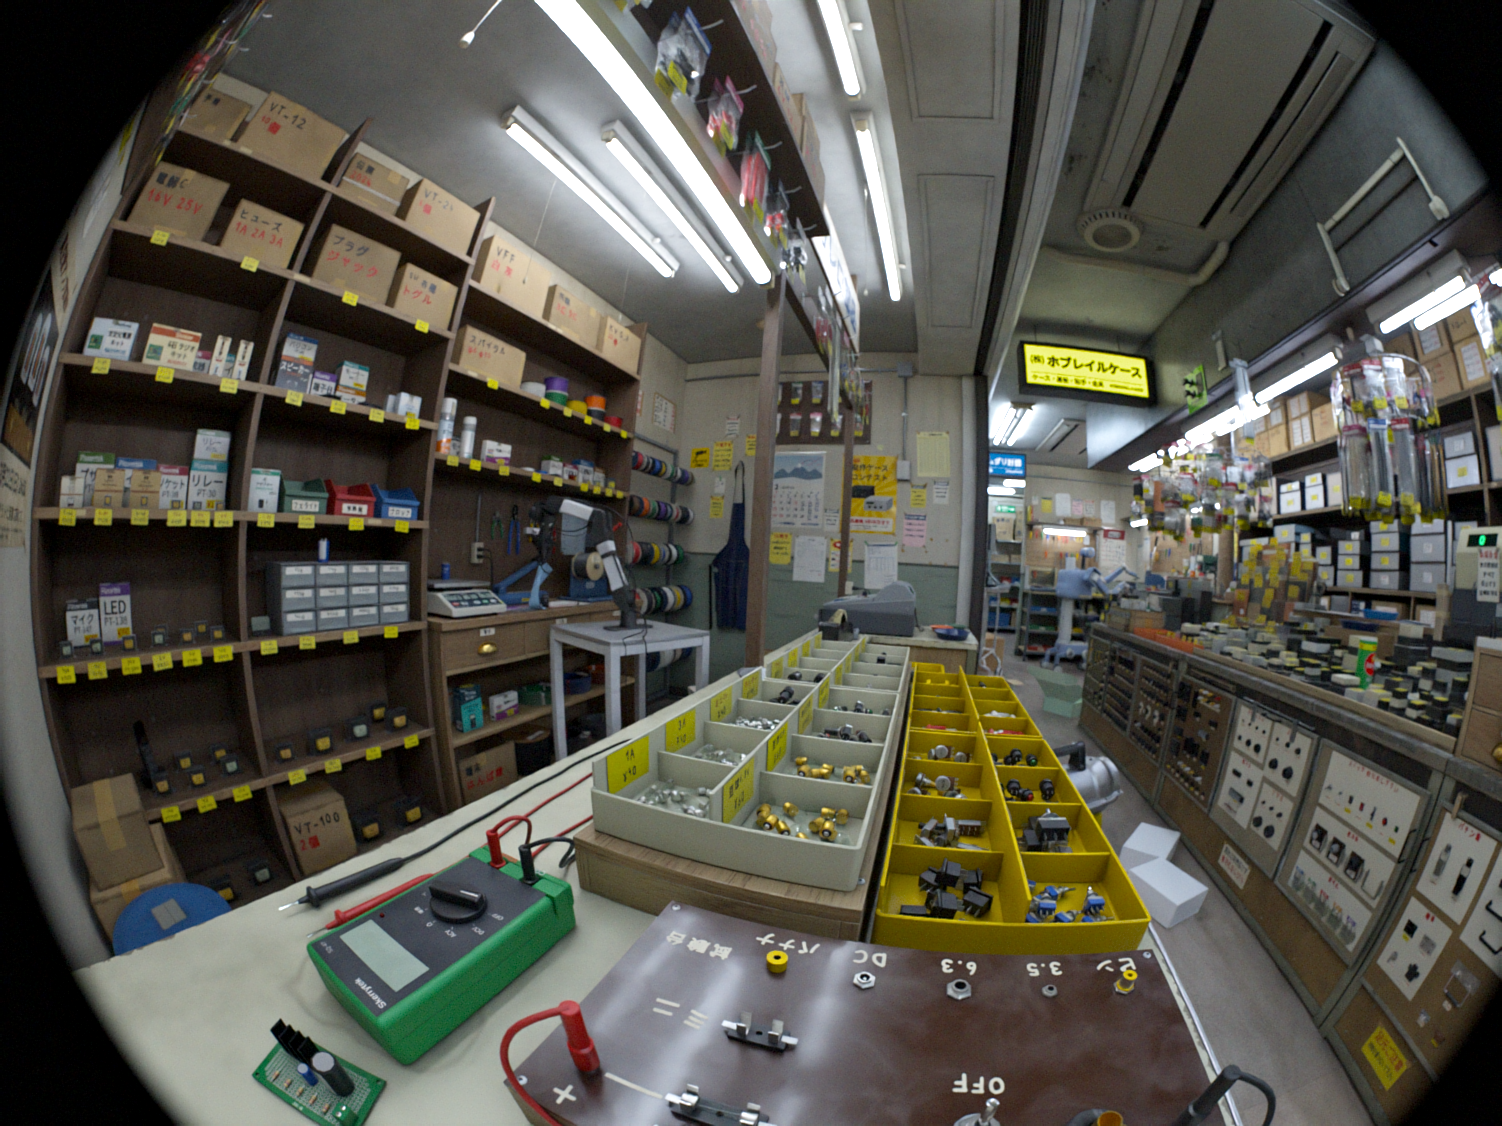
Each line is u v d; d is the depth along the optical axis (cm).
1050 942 24.3
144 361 32.1
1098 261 156.9
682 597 328.0
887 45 68.0
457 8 41.7
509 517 201.0
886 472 315.8
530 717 178.3
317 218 64.0
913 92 83.5
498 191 132.5
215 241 44.8
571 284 213.1
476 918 21.3
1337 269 59.0
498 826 27.3
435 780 135.0
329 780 112.0
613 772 35.1
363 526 115.2
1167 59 48.1
